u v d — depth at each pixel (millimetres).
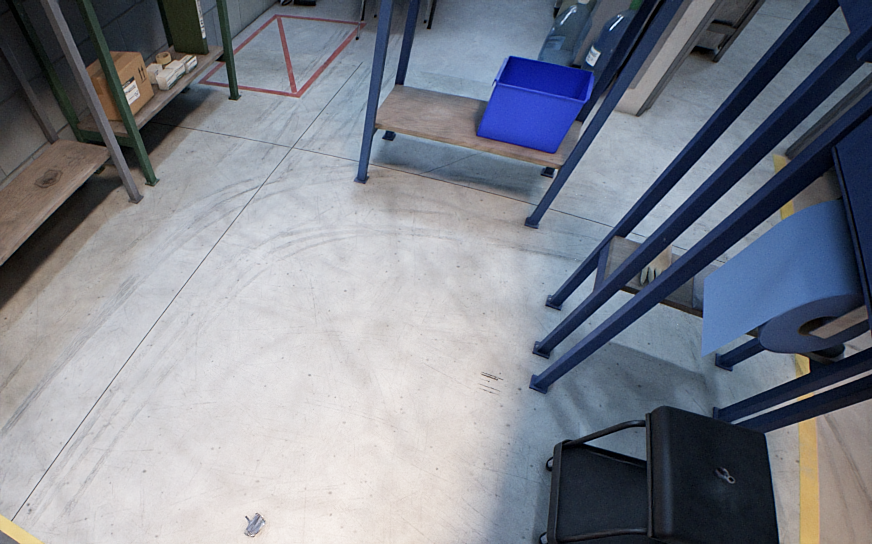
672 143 1508
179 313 1354
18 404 1271
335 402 1160
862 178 358
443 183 1501
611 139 1541
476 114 1319
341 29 2131
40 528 1095
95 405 1238
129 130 1443
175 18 1586
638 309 751
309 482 1072
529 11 2080
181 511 1075
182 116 1879
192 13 1539
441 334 1220
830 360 754
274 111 1817
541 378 1078
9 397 1286
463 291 1279
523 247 1334
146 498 1099
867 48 377
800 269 429
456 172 1522
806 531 889
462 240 1370
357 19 2172
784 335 453
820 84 438
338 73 1917
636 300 745
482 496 1012
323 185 1556
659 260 868
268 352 1253
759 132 519
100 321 1377
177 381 1243
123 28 1586
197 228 1522
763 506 580
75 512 1103
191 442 1154
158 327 1339
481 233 1376
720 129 662
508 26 2013
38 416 1244
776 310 443
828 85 434
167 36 1743
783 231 471
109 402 1237
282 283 1363
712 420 644
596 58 1563
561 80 1157
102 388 1261
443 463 1057
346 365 1207
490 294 1264
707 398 1055
